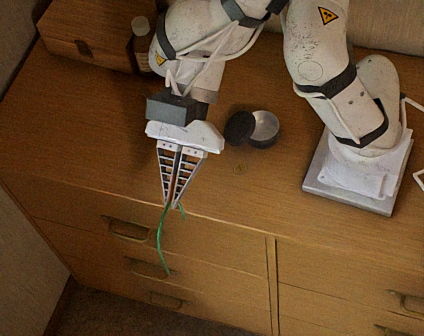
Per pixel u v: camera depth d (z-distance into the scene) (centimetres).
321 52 77.0
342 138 89.9
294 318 158.9
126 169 125.8
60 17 136.6
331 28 77.7
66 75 139.8
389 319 138.1
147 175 124.6
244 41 91.9
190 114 93.0
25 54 150.0
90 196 130.8
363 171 110.1
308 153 123.8
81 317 199.6
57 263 190.6
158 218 129.6
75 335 196.7
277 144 125.6
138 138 129.3
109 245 154.5
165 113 92.4
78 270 183.1
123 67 136.9
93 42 133.1
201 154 101.2
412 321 134.8
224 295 160.2
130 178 124.6
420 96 128.4
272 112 129.7
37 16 151.4
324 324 155.2
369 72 95.1
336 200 117.6
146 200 121.7
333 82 79.4
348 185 116.0
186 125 92.4
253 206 119.0
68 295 201.5
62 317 200.1
